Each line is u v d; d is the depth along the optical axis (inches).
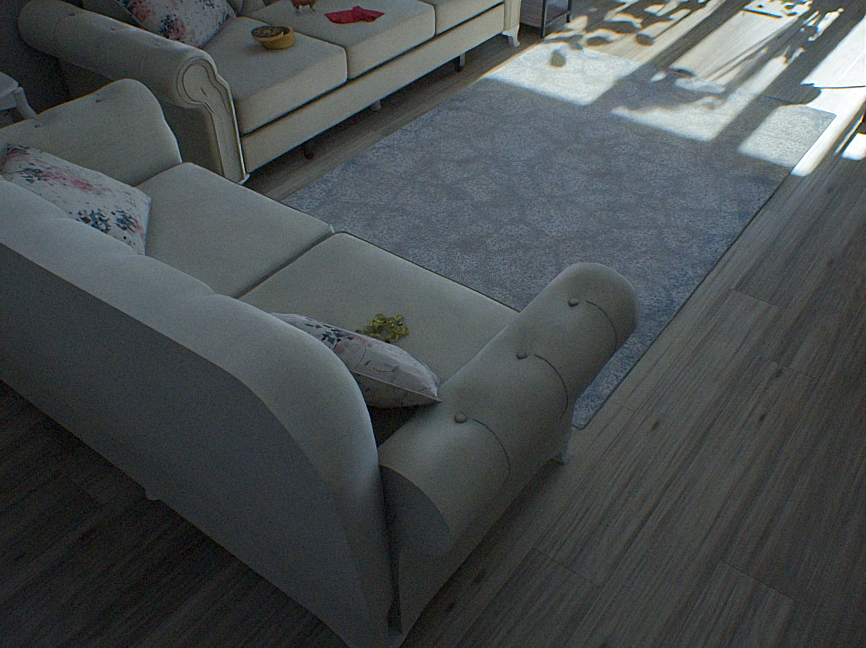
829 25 182.15
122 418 69.32
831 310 106.39
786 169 133.24
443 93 156.45
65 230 59.39
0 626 73.17
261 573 70.94
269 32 127.77
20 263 58.45
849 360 99.14
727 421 91.63
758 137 141.62
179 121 117.88
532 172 132.87
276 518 59.42
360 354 58.52
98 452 81.80
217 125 115.51
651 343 101.29
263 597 75.24
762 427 90.92
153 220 91.88
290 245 88.55
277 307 80.10
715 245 116.99
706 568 77.35
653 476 85.75
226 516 68.58
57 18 118.24
